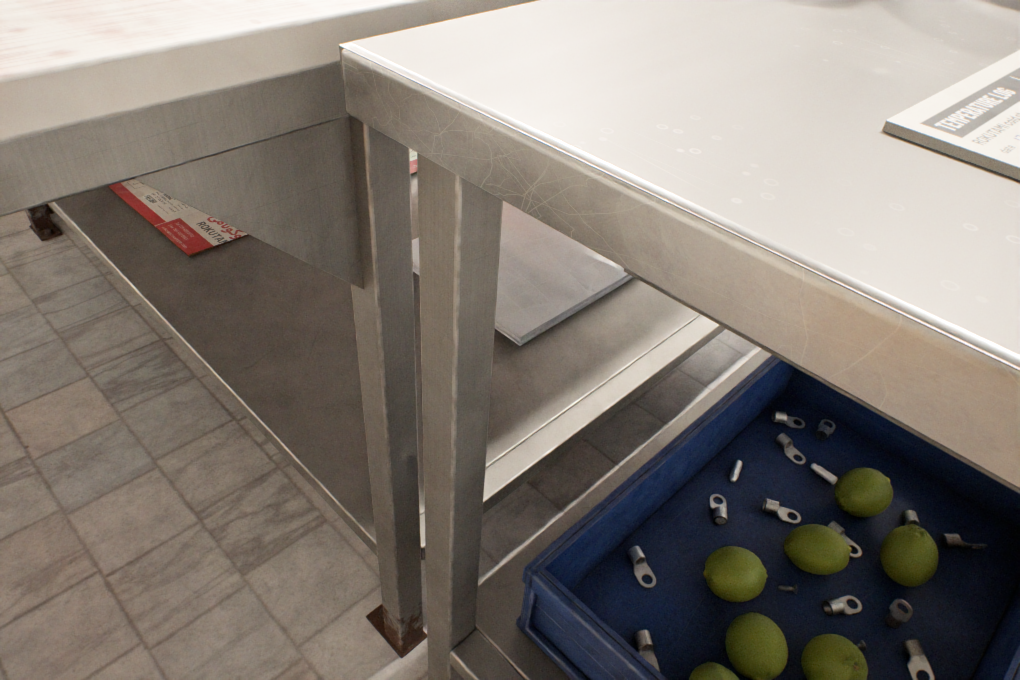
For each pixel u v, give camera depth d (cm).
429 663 84.7
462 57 38.1
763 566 81.4
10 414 128.4
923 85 39.1
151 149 39.8
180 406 132.3
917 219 27.3
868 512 90.2
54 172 36.8
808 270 24.5
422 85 35.3
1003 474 22.5
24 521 111.7
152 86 37.4
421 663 98.4
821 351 25.3
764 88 37.3
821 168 30.3
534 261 133.3
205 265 129.5
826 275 24.2
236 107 42.0
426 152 37.1
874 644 79.7
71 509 113.9
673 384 145.0
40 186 36.7
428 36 40.5
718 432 94.7
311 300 123.4
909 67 41.4
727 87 37.1
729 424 96.7
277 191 49.1
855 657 70.9
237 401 105.6
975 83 38.4
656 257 28.9
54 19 38.9
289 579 106.8
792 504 94.0
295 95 44.4
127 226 137.7
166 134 39.9
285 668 96.7
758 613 77.0
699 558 86.8
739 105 35.2
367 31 44.8
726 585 79.4
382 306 59.9
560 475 125.2
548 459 101.1
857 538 90.5
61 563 106.6
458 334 48.8
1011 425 21.6
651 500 87.9
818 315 24.8
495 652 77.7
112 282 159.8
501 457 99.1
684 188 28.1
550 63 38.2
